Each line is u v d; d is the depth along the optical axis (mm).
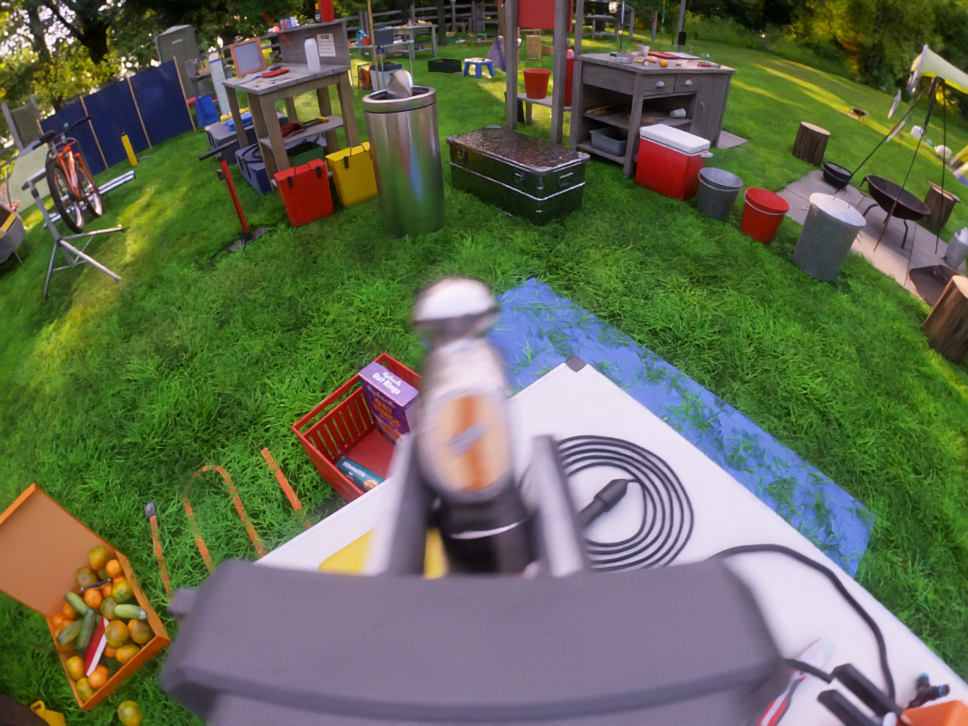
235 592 59
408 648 54
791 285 1950
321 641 54
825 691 229
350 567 375
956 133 11877
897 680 287
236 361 1643
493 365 106
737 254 2109
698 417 1416
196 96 5842
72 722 640
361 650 53
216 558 1091
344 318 1797
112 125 4014
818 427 1349
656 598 61
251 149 3120
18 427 1350
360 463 1337
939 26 13734
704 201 2425
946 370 1457
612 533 477
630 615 59
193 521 1176
